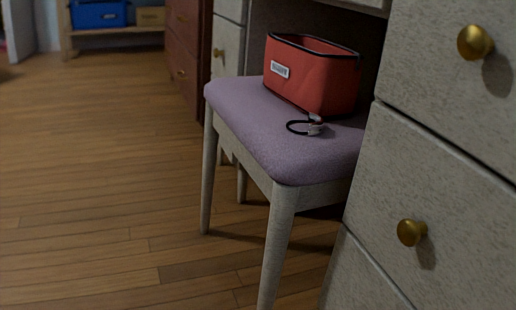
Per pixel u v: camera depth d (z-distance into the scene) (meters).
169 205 1.064
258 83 0.728
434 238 0.333
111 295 0.747
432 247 0.336
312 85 0.555
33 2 2.565
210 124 0.784
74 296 0.727
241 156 0.640
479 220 0.279
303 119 0.574
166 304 0.746
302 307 0.769
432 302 0.337
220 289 0.799
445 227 0.318
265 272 0.569
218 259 0.885
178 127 1.557
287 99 0.625
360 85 1.012
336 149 0.499
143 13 2.580
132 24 2.763
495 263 0.263
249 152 0.560
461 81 0.283
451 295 0.312
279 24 0.833
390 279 0.411
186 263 0.862
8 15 2.179
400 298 0.387
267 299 0.594
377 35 0.945
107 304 0.723
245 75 0.872
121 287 0.771
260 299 0.603
